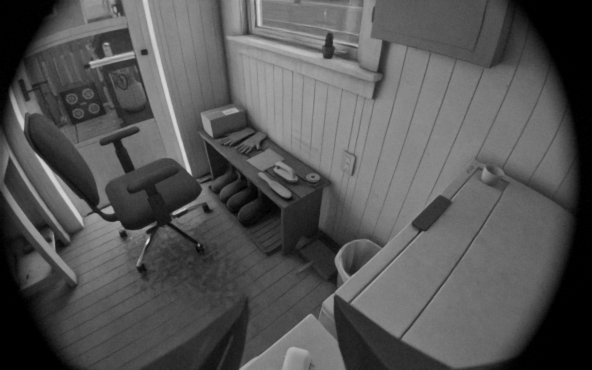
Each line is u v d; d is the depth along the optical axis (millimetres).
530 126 605
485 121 699
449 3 549
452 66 710
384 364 63
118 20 1326
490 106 672
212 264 1490
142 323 1205
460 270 449
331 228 1588
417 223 536
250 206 1711
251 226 1707
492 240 500
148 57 1542
